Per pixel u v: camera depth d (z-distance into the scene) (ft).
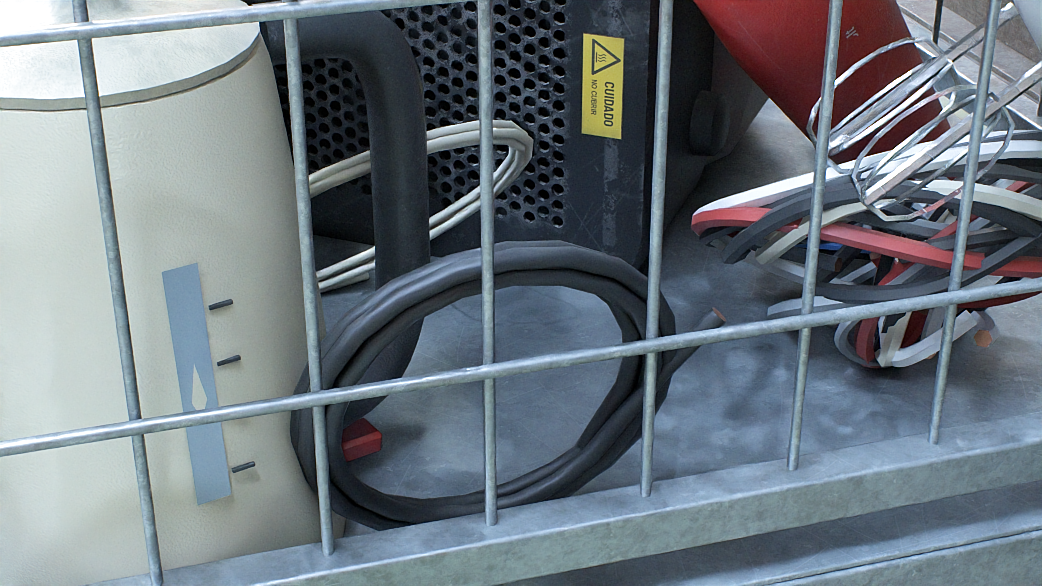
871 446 2.045
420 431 2.313
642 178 2.570
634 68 2.482
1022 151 2.097
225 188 1.727
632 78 2.490
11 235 1.670
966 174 1.876
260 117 1.764
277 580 1.818
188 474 1.800
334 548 1.867
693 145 2.778
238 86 1.726
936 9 3.253
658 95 1.709
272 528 1.899
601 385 2.419
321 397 1.738
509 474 2.221
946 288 2.181
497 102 2.594
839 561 2.056
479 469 2.231
